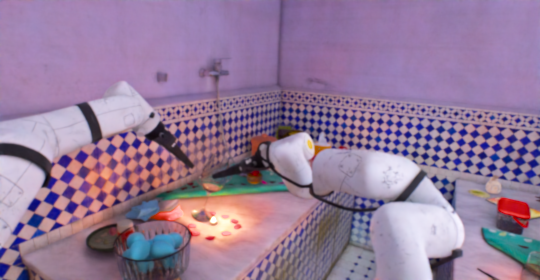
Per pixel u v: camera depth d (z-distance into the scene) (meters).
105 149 1.454
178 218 1.558
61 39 1.262
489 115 2.070
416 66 2.259
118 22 1.462
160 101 1.720
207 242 1.366
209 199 1.781
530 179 2.024
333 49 2.545
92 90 1.410
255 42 2.459
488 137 2.099
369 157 0.533
